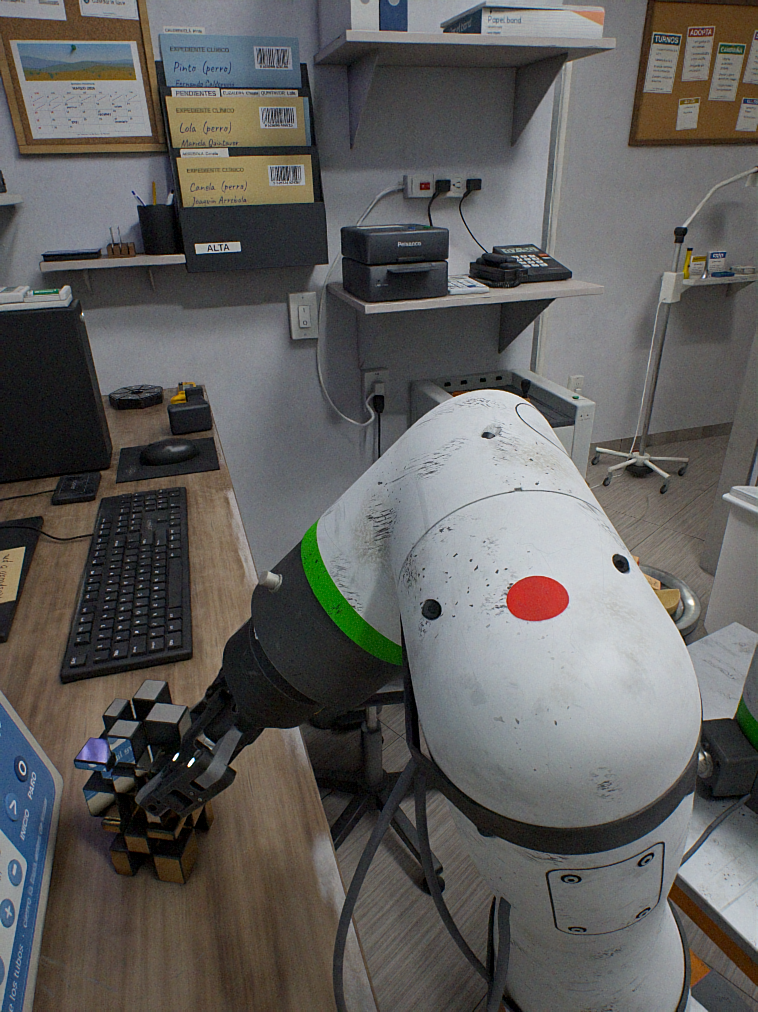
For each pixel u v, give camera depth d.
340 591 0.336
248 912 0.460
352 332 1.739
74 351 1.078
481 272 1.666
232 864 0.493
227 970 0.427
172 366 1.638
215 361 1.664
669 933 0.345
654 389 3.346
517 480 0.272
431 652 0.234
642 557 2.814
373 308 1.373
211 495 1.075
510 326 1.801
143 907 0.465
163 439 1.317
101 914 0.462
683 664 0.210
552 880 0.235
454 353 1.855
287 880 0.480
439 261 1.405
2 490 1.114
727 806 0.680
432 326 1.800
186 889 0.476
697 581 2.640
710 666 0.872
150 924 0.454
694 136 3.173
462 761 0.212
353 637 0.340
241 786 0.556
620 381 3.678
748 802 0.676
